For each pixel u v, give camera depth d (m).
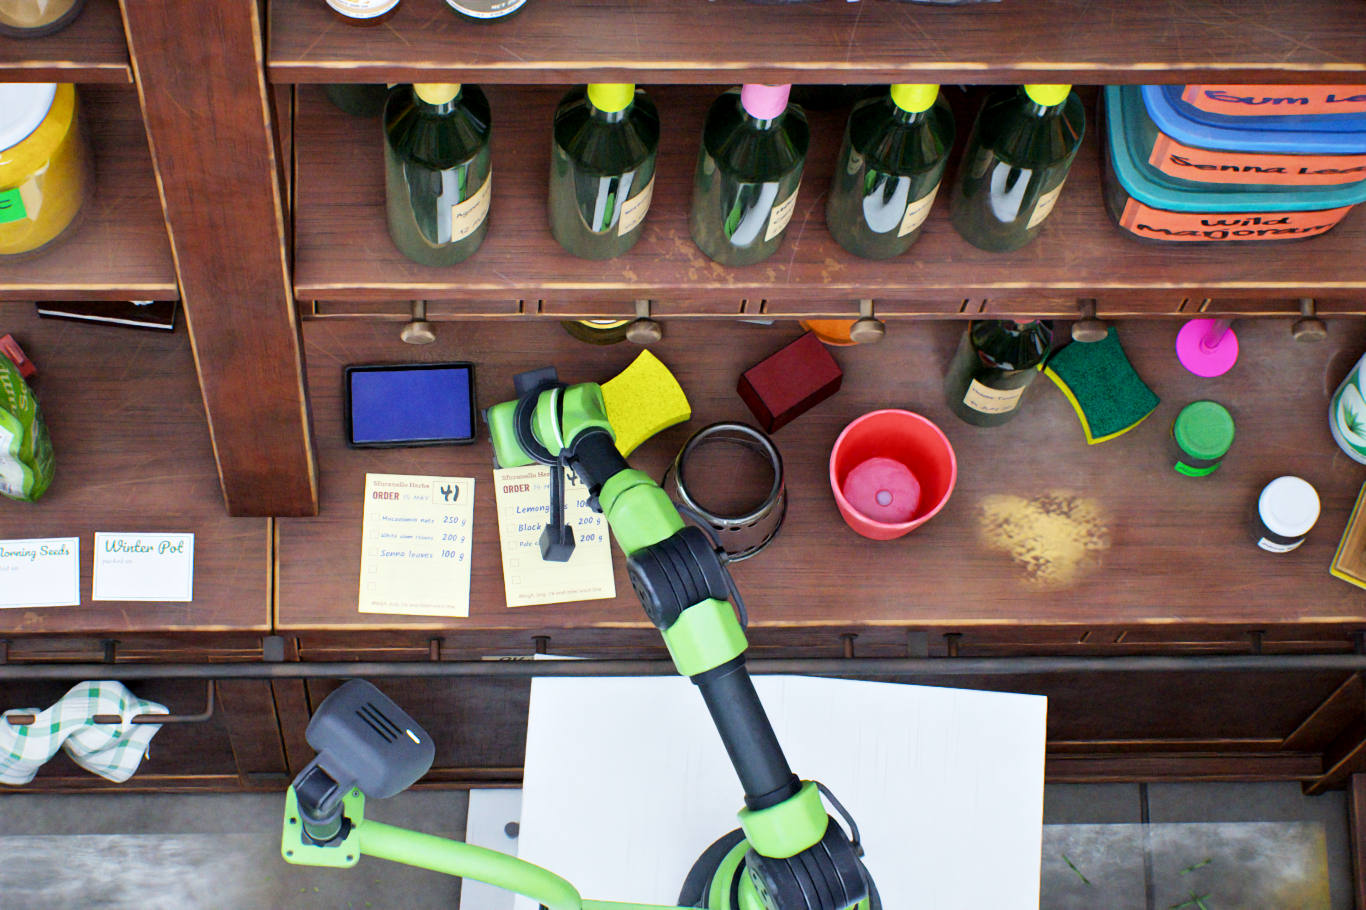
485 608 3.106
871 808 3.116
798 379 3.128
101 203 2.572
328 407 3.150
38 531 3.103
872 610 3.126
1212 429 3.127
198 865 3.932
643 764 3.116
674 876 3.089
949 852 3.109
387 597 3.102
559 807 3.101
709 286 2.581
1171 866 3.994
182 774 3.798
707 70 2.199
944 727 3.141
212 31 2.115
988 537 3.151
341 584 3.105
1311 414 3.201
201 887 3.926
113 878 3.923
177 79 2.183
